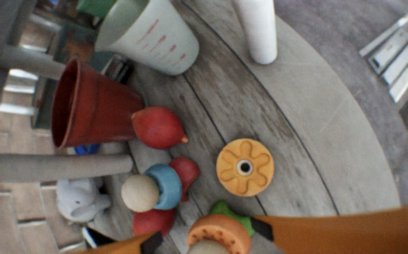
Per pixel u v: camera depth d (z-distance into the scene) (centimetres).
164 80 30.4
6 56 12.9
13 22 11.1
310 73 19.5
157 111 22.4
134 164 32.0
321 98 18.6
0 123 48.6
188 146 26.8
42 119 43.6
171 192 18.9
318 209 17.3
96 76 20.8
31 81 78.6
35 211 51.0
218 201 23.0
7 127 53.4
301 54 20.1
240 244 13.8
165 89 30.1
